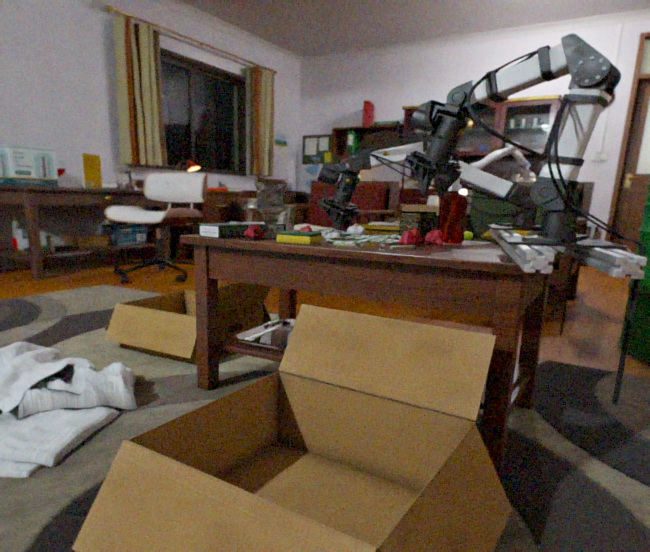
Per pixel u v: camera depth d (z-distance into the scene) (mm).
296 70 5967
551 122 4481
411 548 591
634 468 1057
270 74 5333
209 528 635
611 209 4656
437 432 900
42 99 3510
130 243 3805
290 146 6089
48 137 3584
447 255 995
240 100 5455
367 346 1007
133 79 3944
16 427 1097
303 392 1050
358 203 3421
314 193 3592
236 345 1401
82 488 928
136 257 4333
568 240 920
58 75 3580
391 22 4665
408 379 942
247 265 1251
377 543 797
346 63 5714
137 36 3960
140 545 668
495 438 997
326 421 1030
